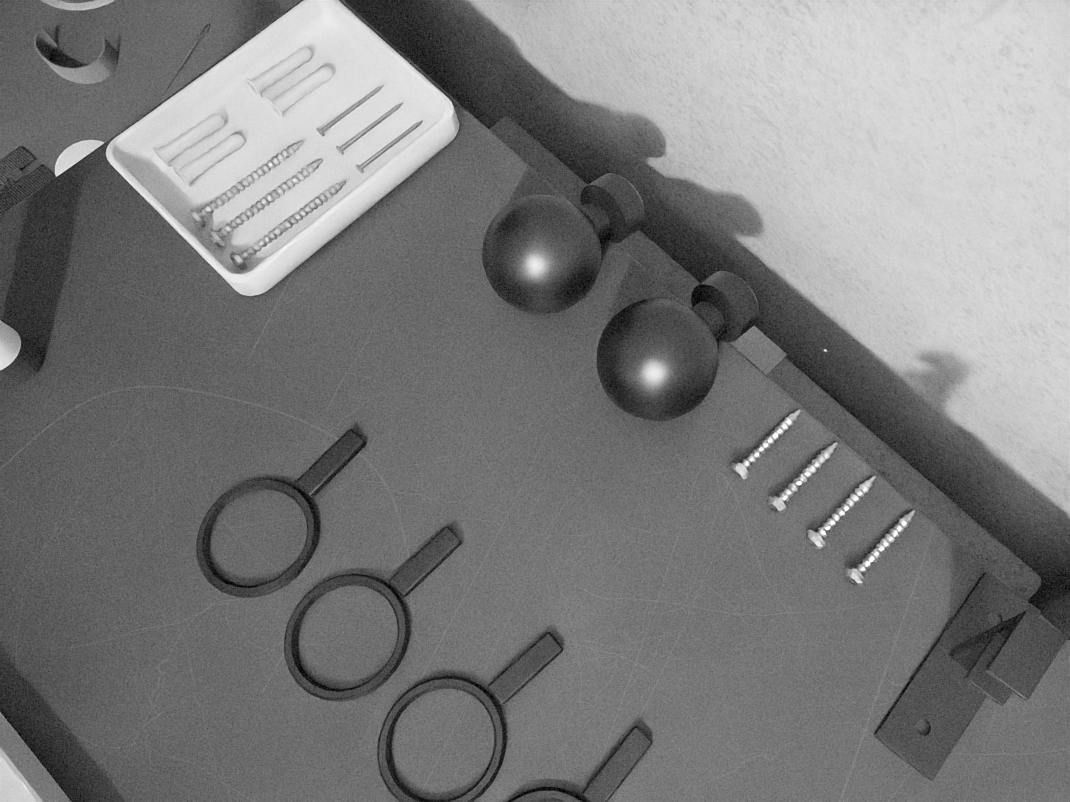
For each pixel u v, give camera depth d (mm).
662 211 563
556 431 388
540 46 527
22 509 379
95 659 361
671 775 345
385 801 344
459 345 400
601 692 355
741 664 357
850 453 383
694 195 516
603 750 348
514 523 375
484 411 391
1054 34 274
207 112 434
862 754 347
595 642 360
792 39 360
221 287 410
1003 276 368
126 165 422
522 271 369
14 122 605
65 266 413
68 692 357
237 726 352
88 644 363
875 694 354
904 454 554
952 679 353
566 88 541
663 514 376
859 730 350
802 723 351
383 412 391
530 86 577
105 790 346
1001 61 294
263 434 388
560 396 393
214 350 400
